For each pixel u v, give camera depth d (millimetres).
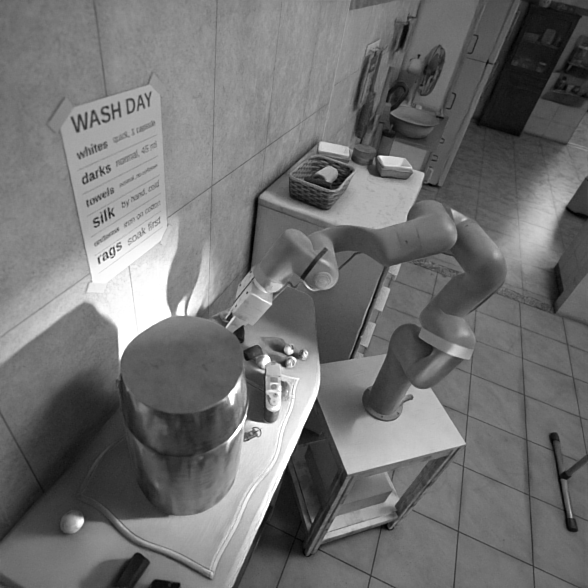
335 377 1311
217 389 608
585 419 2229
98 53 548
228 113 927
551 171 5176
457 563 1579
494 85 6095
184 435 598
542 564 1630
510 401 2233
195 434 603
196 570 707
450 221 856
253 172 1183
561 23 5433
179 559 714
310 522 1467
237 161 1060
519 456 1984
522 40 5430
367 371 1352
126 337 868
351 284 1319
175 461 630
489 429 2072
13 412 641
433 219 857
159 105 697
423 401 1300
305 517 1477
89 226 646
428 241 851
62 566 682
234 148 1017
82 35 517
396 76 3075
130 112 640
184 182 861
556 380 2414
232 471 766
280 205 1241
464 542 1642
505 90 5787
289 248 842
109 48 562
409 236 854
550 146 5991
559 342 2681
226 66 850
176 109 747
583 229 3110
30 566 675
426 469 1340
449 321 965
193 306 1131
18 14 437
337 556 1526
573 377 2458
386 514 1526
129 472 809
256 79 994
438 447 1185
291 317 1214
